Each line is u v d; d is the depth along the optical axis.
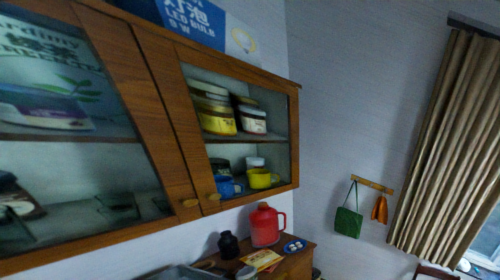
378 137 0.933
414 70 0.778
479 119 0.717
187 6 0.449
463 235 0.984
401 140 0.918
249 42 0.566
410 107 0.844
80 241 0.401
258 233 0.903
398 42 0.748
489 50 0.622
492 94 0.672
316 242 1.369
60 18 0.316
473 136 0.742
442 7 0.680
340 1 0.728
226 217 0.855
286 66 0.858
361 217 1.131
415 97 0.822
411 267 1.302
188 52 0.426
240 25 0.536
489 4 0.655
